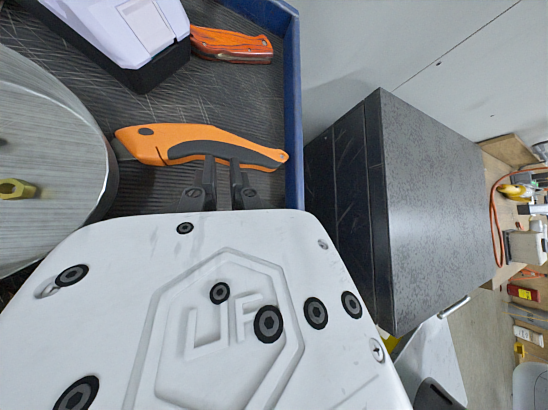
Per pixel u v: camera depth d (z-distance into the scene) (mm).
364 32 254
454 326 2448
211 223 56
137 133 119
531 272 3589
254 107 186
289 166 186
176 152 130
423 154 351
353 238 341
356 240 334
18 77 94
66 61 119
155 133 125
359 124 332
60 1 85
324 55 289
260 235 57
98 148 113
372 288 298
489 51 286
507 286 3897
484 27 249
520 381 297
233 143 151
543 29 253
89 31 90
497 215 703
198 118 158
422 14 232
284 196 195
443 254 357
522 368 306
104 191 92
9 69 90
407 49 280
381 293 282
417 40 266
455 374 468
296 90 179
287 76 196
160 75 130
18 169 97
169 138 128
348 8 224
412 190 317
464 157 470
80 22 87
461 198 434
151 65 116
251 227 59
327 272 54
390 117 301
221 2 176
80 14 84
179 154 131
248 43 172
